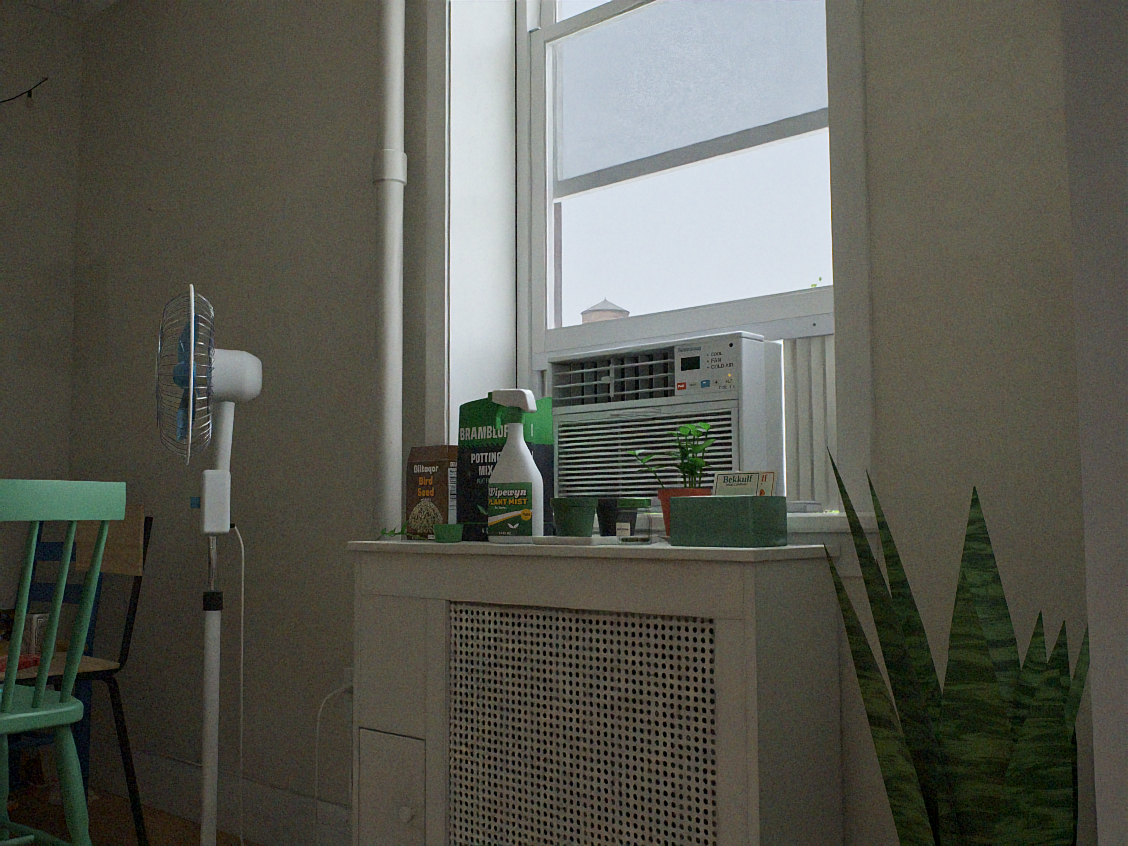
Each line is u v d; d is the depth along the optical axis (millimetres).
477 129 2468
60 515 1977
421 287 2441
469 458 2108
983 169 1615
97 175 3536
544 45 2532
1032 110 1572
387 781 2043
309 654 2637
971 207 1623
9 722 1939
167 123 3250
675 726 1635
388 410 2355
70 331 3580
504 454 1920
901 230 1695
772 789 1549
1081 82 836
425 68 2476
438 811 1947
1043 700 1188
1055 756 1203
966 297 1621
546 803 1796
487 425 2084
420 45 2492
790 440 2058
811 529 1734
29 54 3535
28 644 2686
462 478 2119
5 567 3387
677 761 1629
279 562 2742
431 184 2417
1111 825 792
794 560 1630
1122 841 787
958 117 1645
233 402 2418
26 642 2690
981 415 1596
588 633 1757
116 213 3433
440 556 1982
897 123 1709
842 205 1753
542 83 2525
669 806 1634
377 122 2420
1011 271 1579
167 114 3253
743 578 1559
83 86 3642
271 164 2869
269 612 2758
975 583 1424
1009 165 1590
